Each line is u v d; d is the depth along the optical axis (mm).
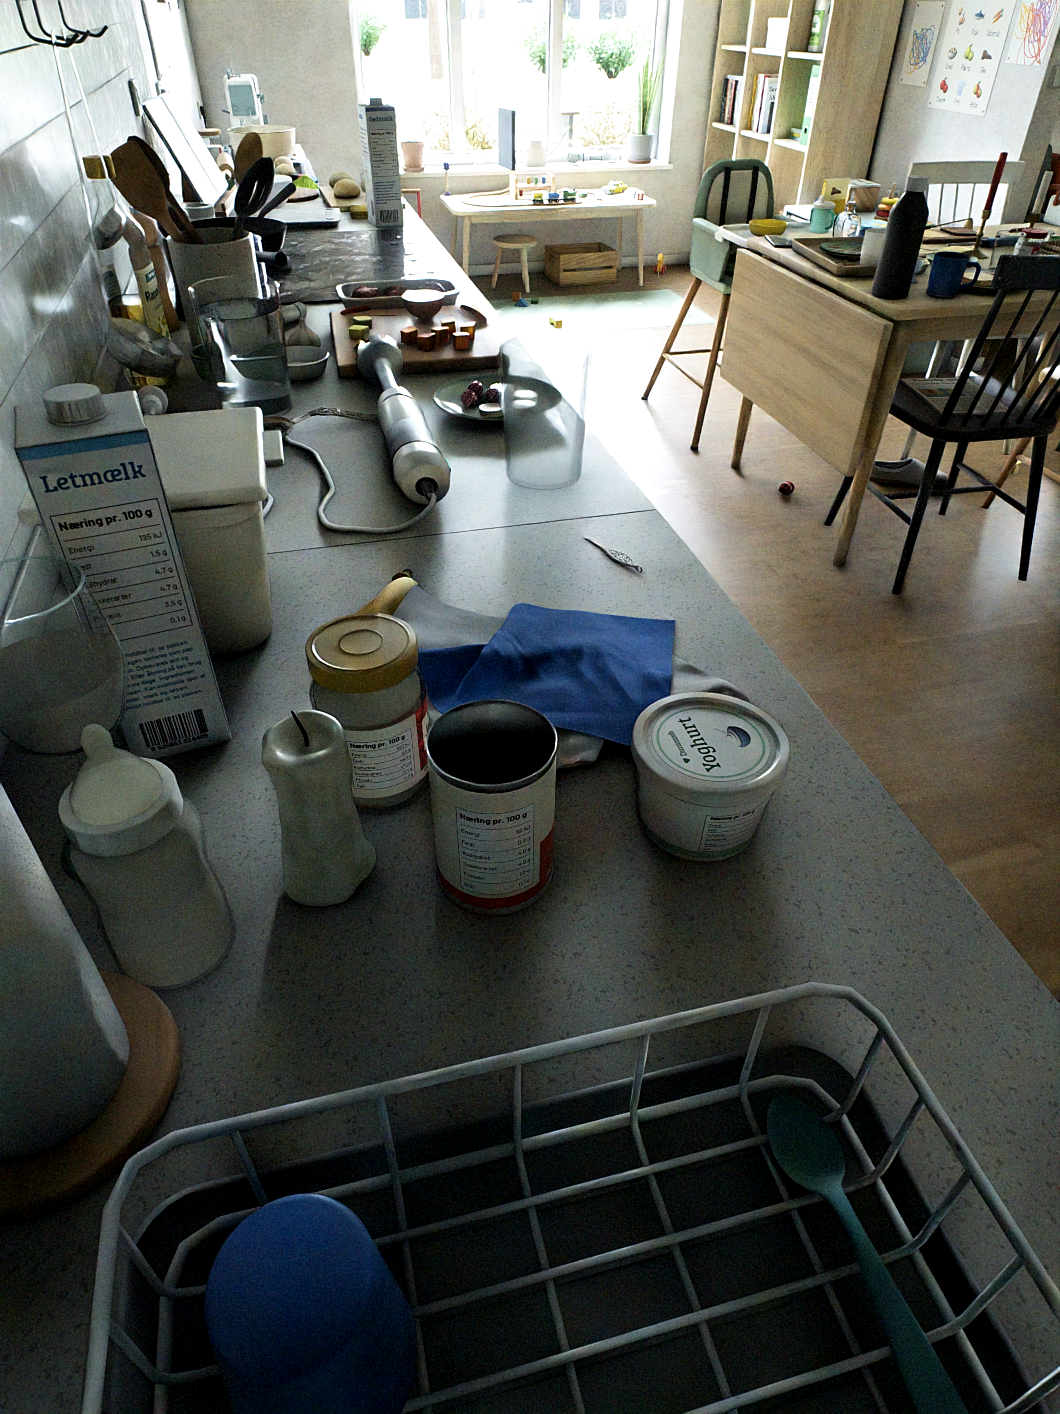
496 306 4818
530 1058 349
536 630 734
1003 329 2310
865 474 2466
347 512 934
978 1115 434
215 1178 408
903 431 3481
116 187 1166
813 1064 441
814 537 2792
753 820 541
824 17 4158
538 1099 439
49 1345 358
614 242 5461
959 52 3718
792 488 3018
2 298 806
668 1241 369
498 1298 366
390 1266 376
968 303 2187
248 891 539
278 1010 476
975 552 2723
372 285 1548
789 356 2589
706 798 510
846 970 498
